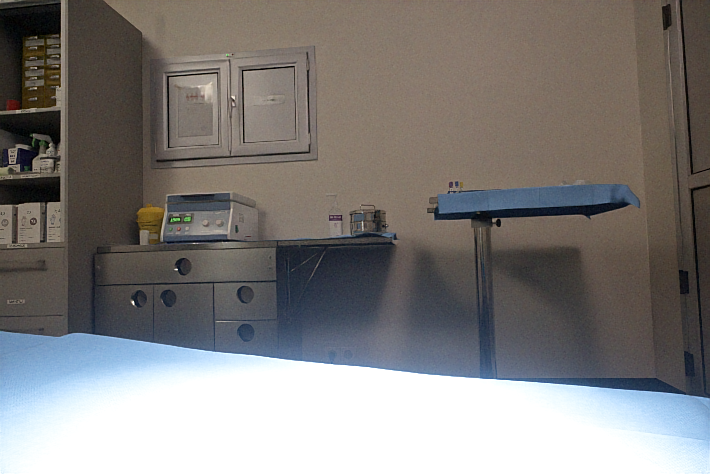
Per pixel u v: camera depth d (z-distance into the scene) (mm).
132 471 163
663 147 2336
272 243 2283
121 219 2656
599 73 2598
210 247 2320
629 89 2575
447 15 2716
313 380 294
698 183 2047
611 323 2529
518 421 244
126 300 2338
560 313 2563
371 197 2719
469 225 2644
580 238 2569
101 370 282
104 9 2573
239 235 2469
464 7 2706
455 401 271
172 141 2869
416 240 2676
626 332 2518
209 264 2295
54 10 2490
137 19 2951
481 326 2103
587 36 2615
